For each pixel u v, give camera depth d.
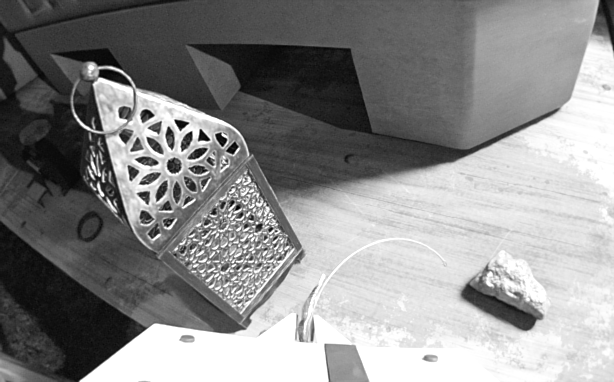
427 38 0.339
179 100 0.618
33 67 0.942
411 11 0.323
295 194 0.488
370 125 0.528
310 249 0.438
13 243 1.437
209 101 0.585
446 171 0.457
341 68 0.616
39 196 0.587
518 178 0.428
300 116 0.570
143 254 0.488
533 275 0.360
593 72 0.498
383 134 0.491
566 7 0.323
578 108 0.466
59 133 0.737
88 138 0.253
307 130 0.549
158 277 0.461
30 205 0.619
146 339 0.133
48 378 0.642
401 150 0.491
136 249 0.495
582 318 0.321
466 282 0.375
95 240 0.524
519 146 0.453
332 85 0.596
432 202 0.437
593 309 0.322
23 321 1.176
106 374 0.098
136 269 0.476
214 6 0.409
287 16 0.385
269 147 0.546
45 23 0.564
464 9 0.298
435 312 0.365
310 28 0.387
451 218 0.420
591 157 0.419
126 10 0.470
